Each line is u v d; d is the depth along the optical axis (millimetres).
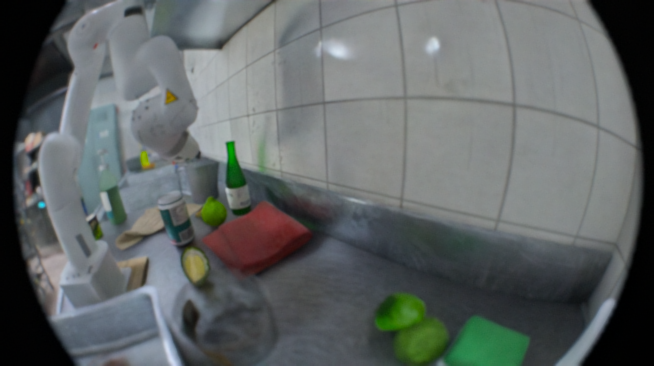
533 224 156
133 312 118
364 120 301
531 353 62
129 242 308
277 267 309
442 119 222
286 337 180
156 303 131
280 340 175
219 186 747
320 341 176
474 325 127
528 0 70
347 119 321
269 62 420
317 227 420
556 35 65
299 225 384
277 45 388
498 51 142
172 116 219
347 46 281
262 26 408
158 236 364
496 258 188
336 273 294
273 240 349
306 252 351
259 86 468
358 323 199
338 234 382
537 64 109
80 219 114
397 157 280
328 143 362
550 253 125
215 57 653
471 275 216
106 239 291
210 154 898
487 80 166
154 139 223
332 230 390
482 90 175
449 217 244
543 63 101
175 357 80
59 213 69
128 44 131
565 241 113
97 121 1373
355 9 247
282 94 414
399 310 171
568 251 101
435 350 122
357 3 241
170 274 254
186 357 118
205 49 539
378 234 317
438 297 217
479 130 192
